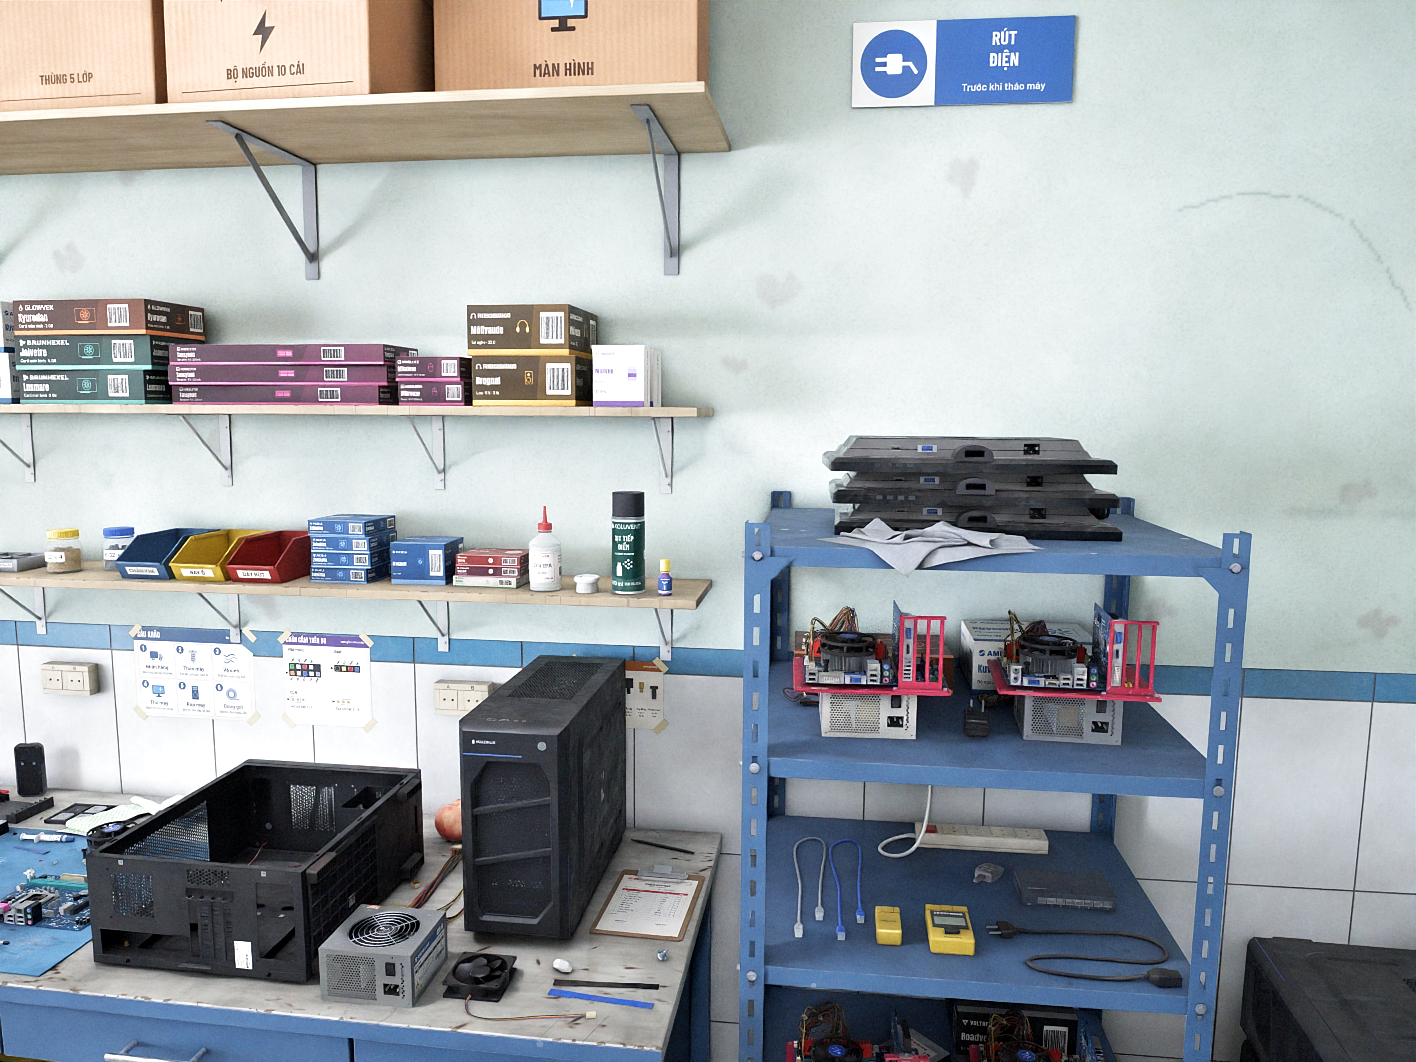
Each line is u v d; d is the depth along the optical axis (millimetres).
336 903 1645
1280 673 1963
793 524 1740
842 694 1621
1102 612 1595
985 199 1929
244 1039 1517
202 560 2103
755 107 1964
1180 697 1994
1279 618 1951
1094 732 1571
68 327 1975
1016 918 1691
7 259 2212
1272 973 1727
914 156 1937
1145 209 1893
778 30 1941
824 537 1564
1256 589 1950
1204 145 1866
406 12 1805
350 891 1693
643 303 2039
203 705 2279
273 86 1720
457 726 2204
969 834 1961
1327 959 1755
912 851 1905
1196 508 1947
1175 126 1869
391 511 2164
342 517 2052
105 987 1545
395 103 1675
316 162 2077
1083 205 1907
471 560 1957
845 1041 1797
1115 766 1472
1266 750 1984
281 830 2018
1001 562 1422
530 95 1643
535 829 1655
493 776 1654
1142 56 1862
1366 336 1869
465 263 2077
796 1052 1796
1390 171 1830
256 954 1564
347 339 2130
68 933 1698
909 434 2001
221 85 1737
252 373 1961
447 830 2060
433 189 2067
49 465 2259
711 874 1972
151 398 1992
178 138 1890
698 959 2127
